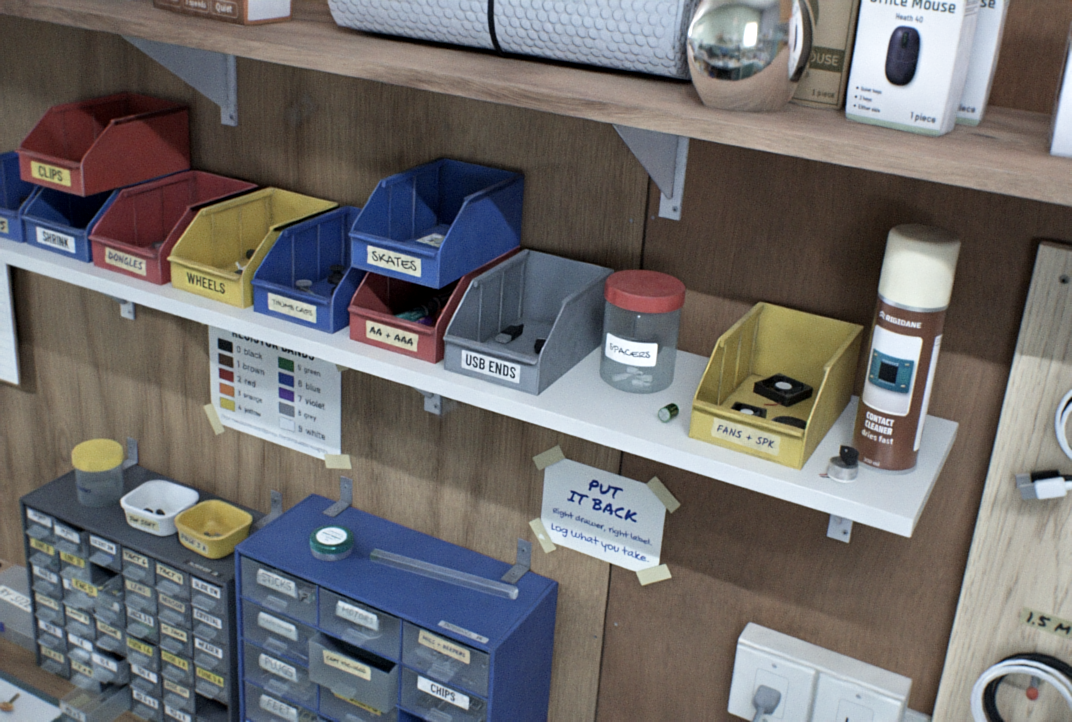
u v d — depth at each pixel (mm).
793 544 1255
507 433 1389
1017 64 1019
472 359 1145
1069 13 989
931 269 960
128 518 1552
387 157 1355
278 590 1471
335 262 1379
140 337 1636
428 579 1398
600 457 1338
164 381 1640
